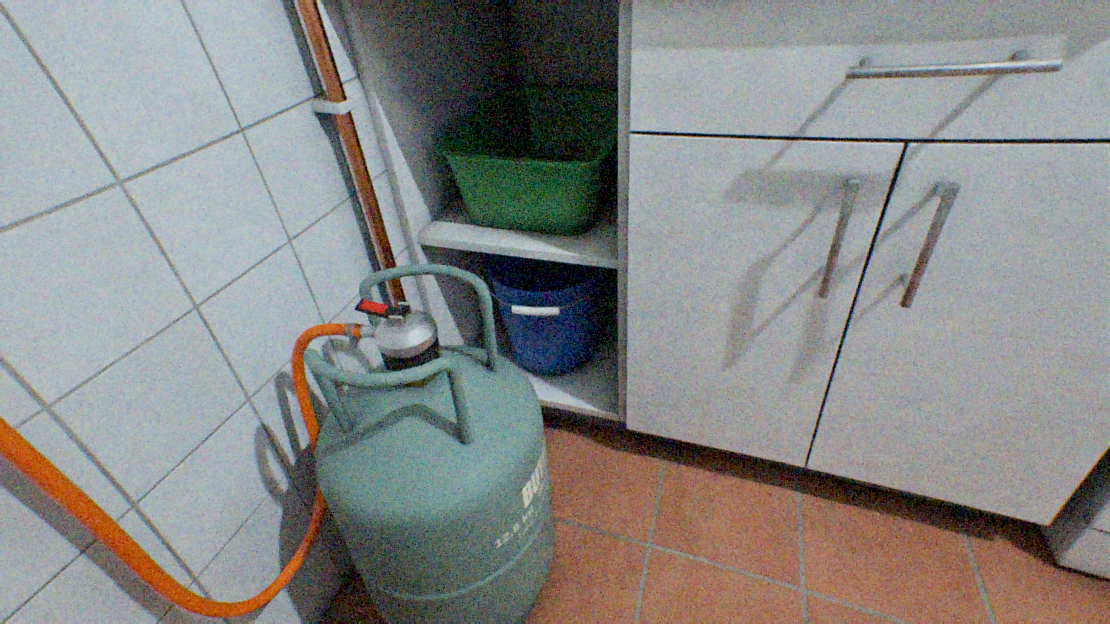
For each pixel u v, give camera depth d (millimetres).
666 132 762
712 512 1068
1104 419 805
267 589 757
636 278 898
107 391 587
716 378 968
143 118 584
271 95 719
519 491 720
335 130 831
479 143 1103
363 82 869
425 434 675
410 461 665
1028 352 779
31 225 515
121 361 595
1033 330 761
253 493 780
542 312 1061
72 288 547
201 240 654
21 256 512
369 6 843
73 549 588
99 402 583
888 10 610
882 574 972
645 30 686
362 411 711
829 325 842
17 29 498
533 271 1307
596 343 1307
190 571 713
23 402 529
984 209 693
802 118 690
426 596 740
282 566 857
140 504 639
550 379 1221
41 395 540
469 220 1070
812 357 883
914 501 1074
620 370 1055
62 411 556
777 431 995
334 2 804
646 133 764
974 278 742
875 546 1009
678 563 995
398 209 993
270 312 758
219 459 720
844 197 689
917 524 1039
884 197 715
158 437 643
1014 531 1029
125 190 577
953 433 887
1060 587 959
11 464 501
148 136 590
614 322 1366
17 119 500
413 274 746
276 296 764
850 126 680
